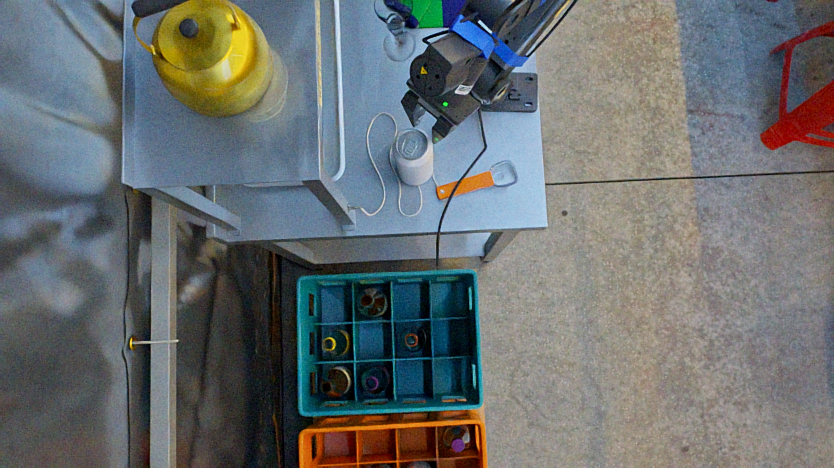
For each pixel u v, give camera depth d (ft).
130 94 2.803
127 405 3.317
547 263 6.858
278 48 2.877
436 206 4.104
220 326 4.880
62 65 2.915
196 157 2.815
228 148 2.820
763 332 6.770
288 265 6.852
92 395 3.017
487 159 4.142
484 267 6.852
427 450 5.799
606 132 7.036
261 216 4.095
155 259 3.517
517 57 3.637
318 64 2.889
